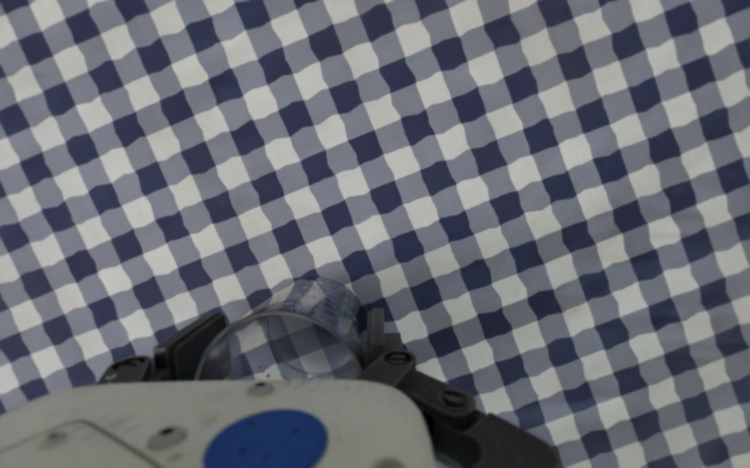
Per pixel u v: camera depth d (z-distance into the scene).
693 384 0.202
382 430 0.061
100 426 0.063
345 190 0.196
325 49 0.190
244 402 0.070
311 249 0.199
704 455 0.205
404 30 0.188
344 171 0.195
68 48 0.192
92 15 0.190
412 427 0.063
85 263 0.201
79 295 0.203
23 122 0.195
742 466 0.205
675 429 0.204
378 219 0.197
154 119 0.194
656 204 0.194
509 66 0.189
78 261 0.201
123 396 0.075
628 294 0.198
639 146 0.191
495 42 0.188
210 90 0.192
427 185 0.195
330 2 0.188
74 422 0.065
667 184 0.193
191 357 0.124
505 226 0.196
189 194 0.197
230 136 0.194
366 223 0.197
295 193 0.196
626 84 0.189
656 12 0.186
